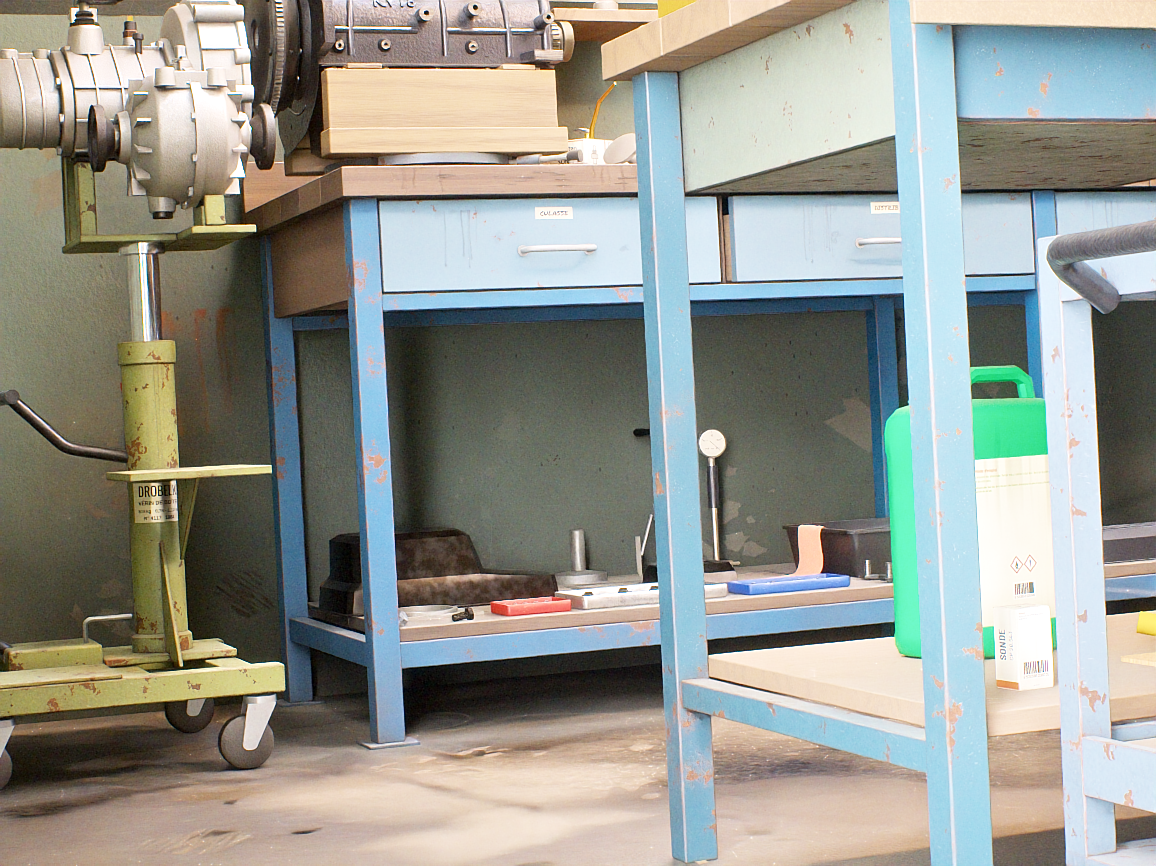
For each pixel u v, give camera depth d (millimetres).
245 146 3243
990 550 2210
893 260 3634
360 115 3392
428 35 3466
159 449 3298
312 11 3391
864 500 4365
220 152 3174
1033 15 1812
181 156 3156
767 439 4289
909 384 1851
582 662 4145
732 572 3861
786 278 3562
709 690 2285
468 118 3456
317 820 2724
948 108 1826
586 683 3948
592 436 4156
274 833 2652
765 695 2199
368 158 3429
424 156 3411
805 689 2154
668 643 2368
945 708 1823
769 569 4100
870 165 2184
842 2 1998
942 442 1822
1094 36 1903
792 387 4309
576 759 3099
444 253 3352
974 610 1831
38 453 3784
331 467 3972
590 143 3570
